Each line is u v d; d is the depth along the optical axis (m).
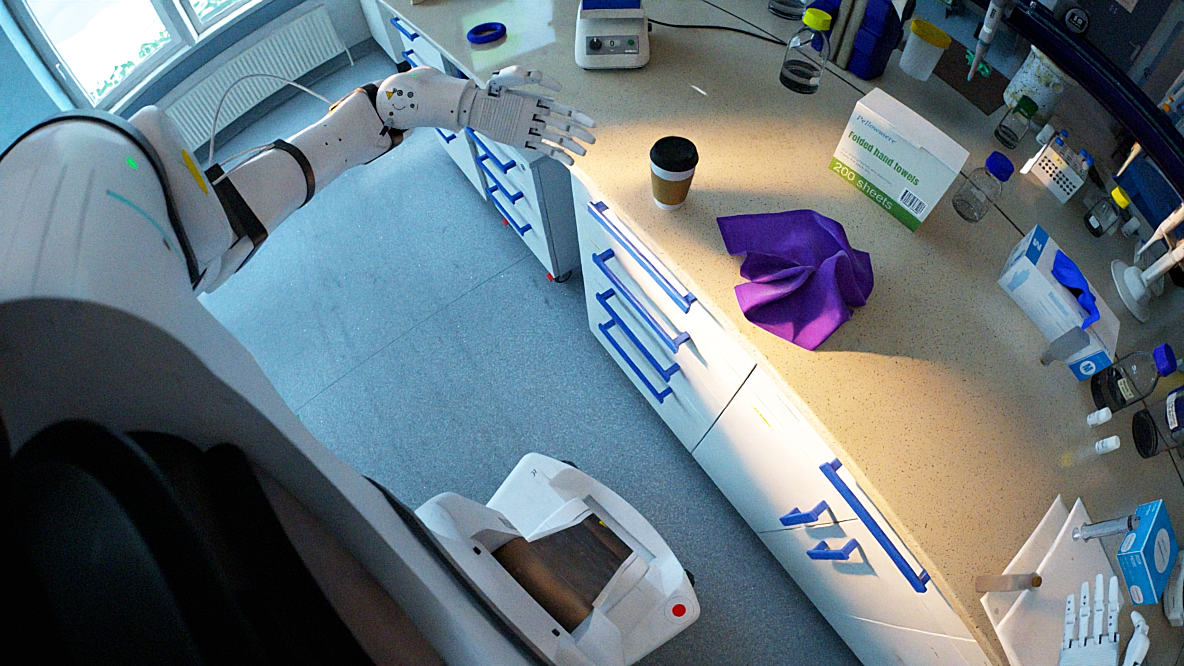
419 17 0.998
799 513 0.742
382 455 1.399
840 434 0.516
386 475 1.371
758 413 0.754
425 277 1.684
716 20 0.934
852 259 0.591
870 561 0.668
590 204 0.745
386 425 1.442
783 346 0.565
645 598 0.896
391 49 2.133
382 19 1.913
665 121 0.745
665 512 1.330
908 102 0.818
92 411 0.051
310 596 0.073
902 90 0.839
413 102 0.481
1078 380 0.533
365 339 1.577
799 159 0.710
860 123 0.590
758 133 0.736
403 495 1.345
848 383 0.543
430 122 0.508
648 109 0.761
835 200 0.672
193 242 0.143
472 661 0.108
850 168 0.667
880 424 0.519
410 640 0.093
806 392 0.539
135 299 0.056
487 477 1.375
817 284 0.561
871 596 0.734
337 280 1.693
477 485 1.365
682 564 1.263
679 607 0.885
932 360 0.554
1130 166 0.970
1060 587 0.397
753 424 0.798
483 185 1.608
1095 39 2.469
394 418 1.453
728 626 1.178
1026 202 0.704
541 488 0.998
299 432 0.117
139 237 0.067
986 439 0.503
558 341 1.565
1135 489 0.439
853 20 0.738
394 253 1.738
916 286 0.605
